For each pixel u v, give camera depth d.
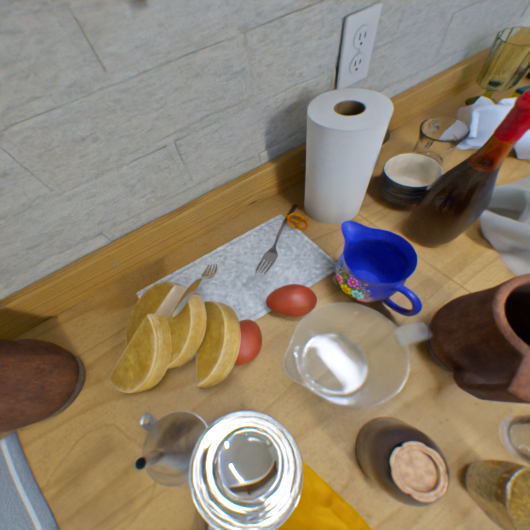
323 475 0.356
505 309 0.380
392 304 0.428
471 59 0.666
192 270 0.530
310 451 0.370
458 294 0.462
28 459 0.397
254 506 0.313
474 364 0.325
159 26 0.297
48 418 0.422
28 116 0.295
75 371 0.420
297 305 0.423
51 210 0.380
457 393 0.389
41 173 0.343
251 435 0.359
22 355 0.353
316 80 0.469
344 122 0.369
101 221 0.438
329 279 0.498
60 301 0.491
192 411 0.409
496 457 0.349
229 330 0.378
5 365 0.326
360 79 0.513
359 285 0.391
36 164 0.332
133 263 0.524
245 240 0.555
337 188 0.462
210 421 0.400
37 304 0.466
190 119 0.396
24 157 0.320
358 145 0.382
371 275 0.490
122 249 0.481
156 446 0.340
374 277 0.488
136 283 0.532
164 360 0.379
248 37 0.356
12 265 0.409
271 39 0.374
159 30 0.300
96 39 0.277
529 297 0.332
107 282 0.522
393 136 0.680
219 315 0.398
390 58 0.530
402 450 0.291
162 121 0.375
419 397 0.391
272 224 0.570
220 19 0.324
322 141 0.392
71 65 0.281
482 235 0.515
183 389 0.426
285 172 0.577
